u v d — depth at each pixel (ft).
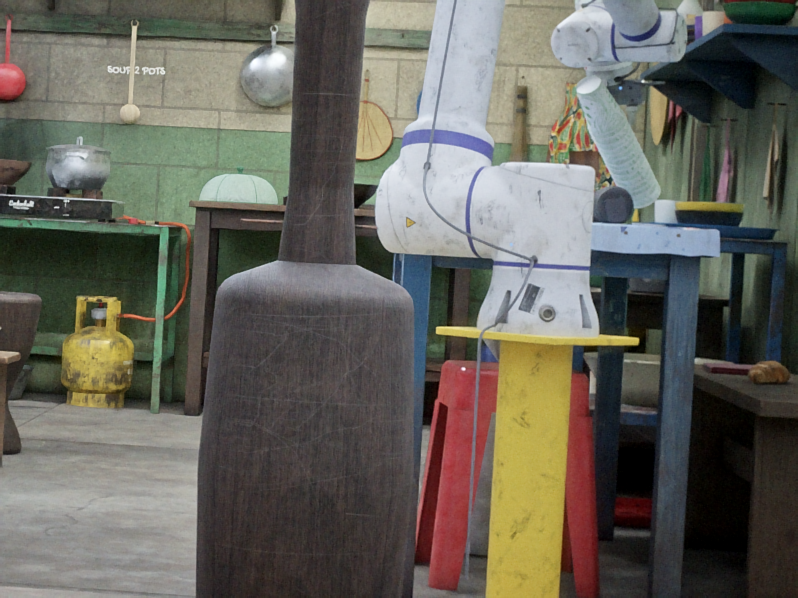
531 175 10.773
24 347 19.082
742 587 13.664
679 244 12.179
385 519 3.231
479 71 11.321
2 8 26.263
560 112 25.596
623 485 19.341
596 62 13.514
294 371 3.190
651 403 16.550
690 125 21.954
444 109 11.258
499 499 10.911
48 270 26.198
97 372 24.472
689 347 12.261
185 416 24.002
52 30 26.130
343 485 3.184
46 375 26.197
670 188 23.100
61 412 23.639
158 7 26.074
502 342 10.970
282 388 3.192
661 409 12.293
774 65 16.144
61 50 26.190
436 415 13.687
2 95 26.071
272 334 3.206
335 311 3.191
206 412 3.317
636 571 14.104
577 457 12.973
